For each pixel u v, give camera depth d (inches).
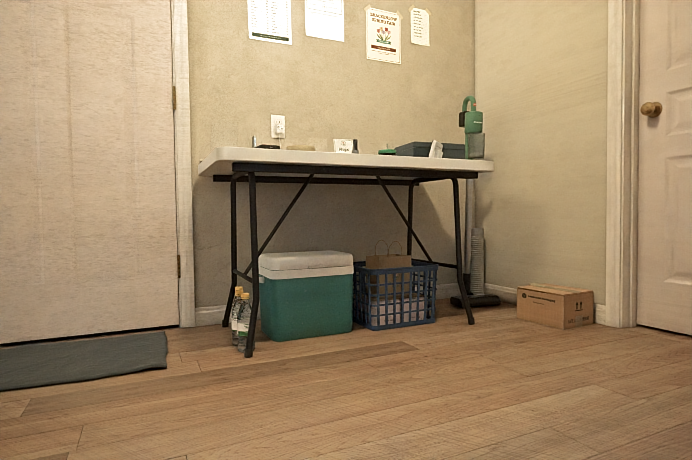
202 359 61.38
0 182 67.90
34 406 46.61
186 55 78.06
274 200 86.18
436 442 38.19
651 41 72.70
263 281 72.39
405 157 69.66
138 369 56.26
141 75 75.73
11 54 68.04
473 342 67.86
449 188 104.05
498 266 100.92
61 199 71.29
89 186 72.95
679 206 69.65
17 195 68.85
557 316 75.52
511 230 97.06
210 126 80.71
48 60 70.04
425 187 101.16
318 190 90.03
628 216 74.99
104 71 73.41
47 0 69.77
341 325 73.85
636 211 75.19
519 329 75.13
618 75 74.08
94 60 72.76
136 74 75.40
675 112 69.97
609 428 40.25
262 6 84.13
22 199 69.14
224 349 65.91
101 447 38.06
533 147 91.00
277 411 44.67
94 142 73.08
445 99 102.86
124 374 55.58
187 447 37.88
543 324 78.12
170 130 77.93
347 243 93.14
